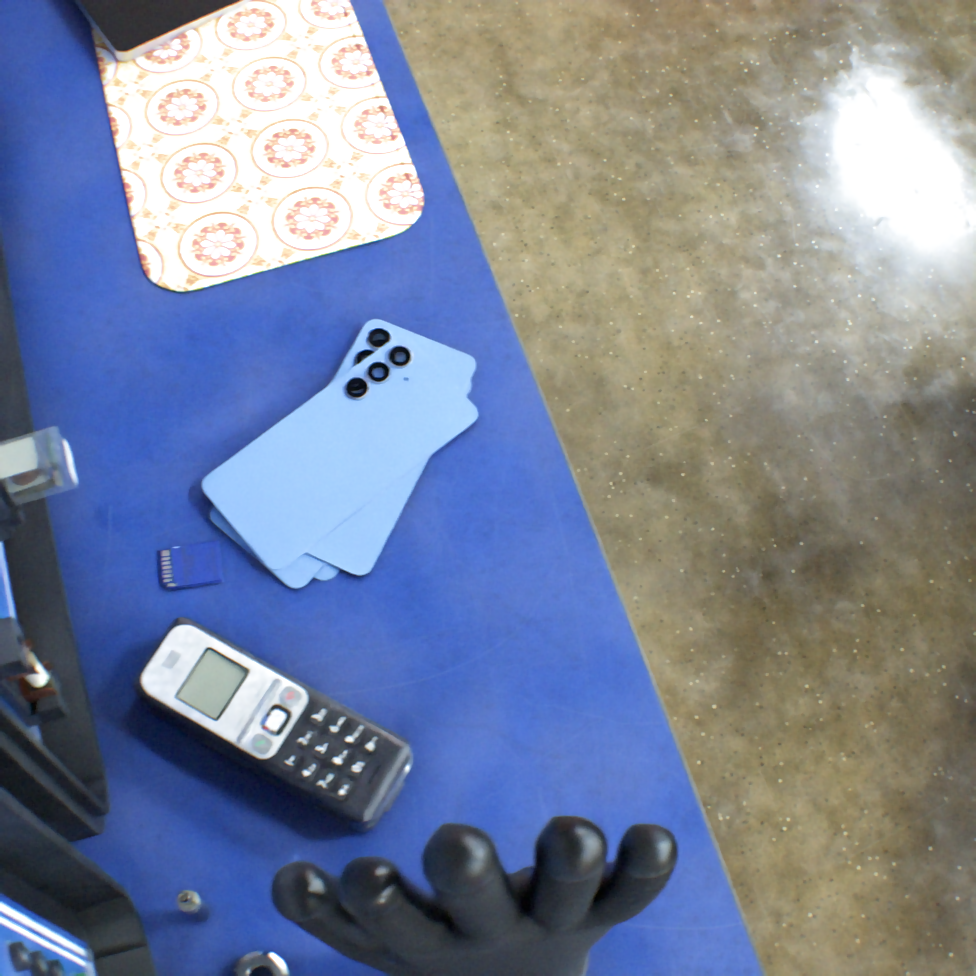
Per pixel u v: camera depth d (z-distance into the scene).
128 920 0.634
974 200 1.794
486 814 0.688
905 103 1.868
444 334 0.811
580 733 0.707
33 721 0.638
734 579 1.555
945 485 1.607
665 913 0.666
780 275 1.735
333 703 0.690
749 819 1.435
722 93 1.869
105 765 0.698
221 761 0.699
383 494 0.762
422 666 0.723
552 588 0.742
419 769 0.699
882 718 1.483
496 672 0.721
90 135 0.880
